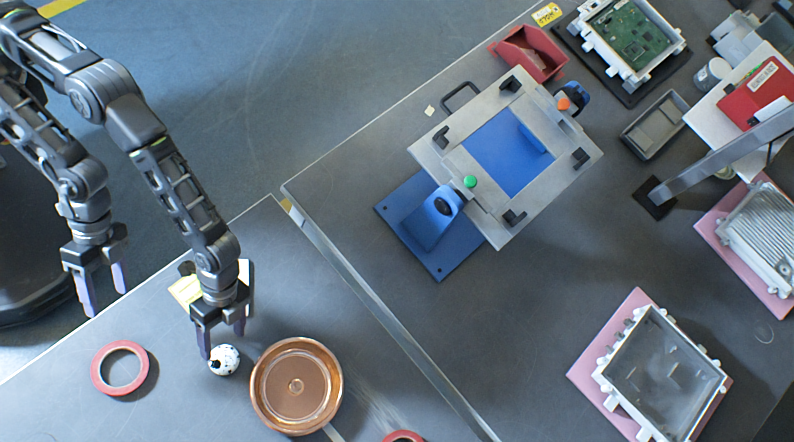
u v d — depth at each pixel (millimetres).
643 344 1752
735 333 1865
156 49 2672
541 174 1633
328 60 2855
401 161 1795
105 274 2323
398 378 1586
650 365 1736
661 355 1754
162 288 1525
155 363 1466
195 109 2622
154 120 1219
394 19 3019
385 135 1811
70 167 1174
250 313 1554
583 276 1810
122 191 2438
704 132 1757
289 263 1619
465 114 1640
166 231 2426
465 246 1742
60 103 2498
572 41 2082
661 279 1868
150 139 1201
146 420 1423
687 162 2039
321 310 1598
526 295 1747
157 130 1212
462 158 1593
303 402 1512
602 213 1897
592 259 1835
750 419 1782
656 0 2252
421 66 2965
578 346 1733
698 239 1947
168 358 1476
